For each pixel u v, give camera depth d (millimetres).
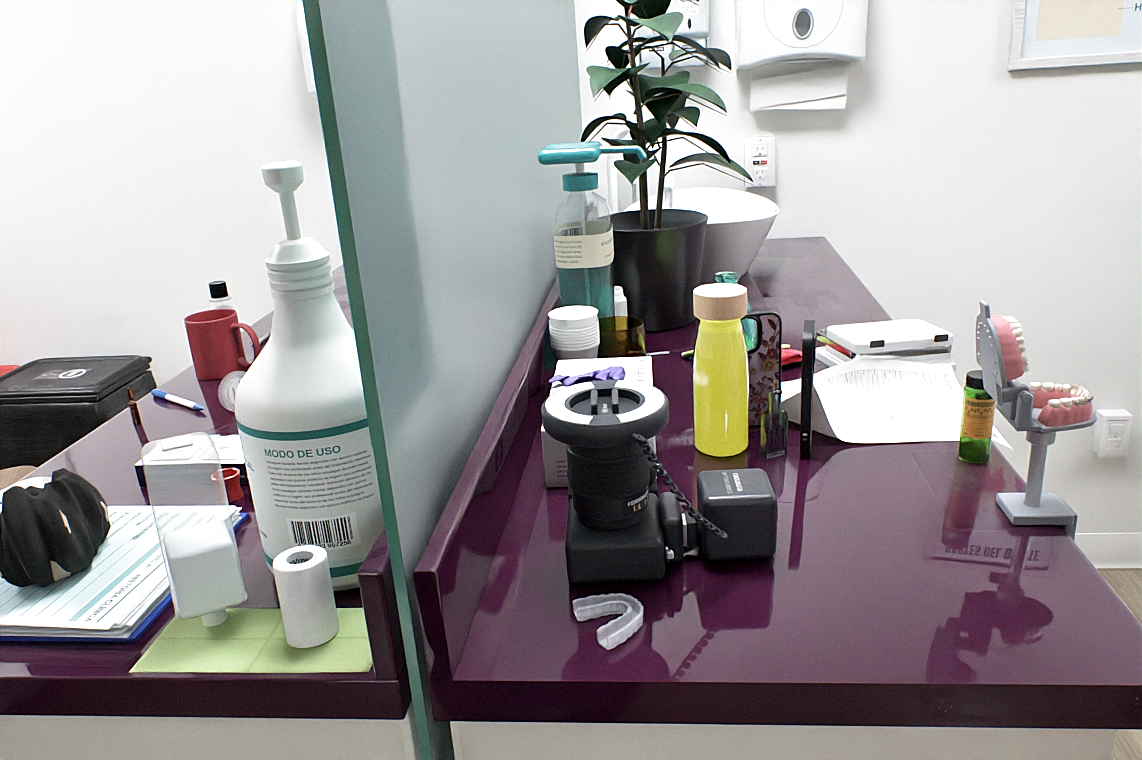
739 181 2180
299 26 2045
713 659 719
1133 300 2193
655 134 1449
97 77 2233
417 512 726
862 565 832
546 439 1001
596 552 816
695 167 2178
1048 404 837
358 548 827
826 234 2204
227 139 2257
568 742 744
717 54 1555
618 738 738
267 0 2134
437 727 766
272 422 782
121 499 1065
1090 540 2414
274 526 825
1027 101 2060
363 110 626
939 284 2222
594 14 2080
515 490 1009
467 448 903
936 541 863
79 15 2185
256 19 2151
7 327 2493
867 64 2064
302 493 800
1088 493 2375
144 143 2279
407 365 711
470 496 799
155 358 2485
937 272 2212
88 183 2329
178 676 742
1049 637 718
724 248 1751
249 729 771
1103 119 2059
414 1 760
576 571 823
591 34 1537
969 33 2023
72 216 2364
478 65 1007
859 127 2112
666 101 1438
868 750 720
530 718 721
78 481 873
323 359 795
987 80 2053
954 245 2186
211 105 2231
